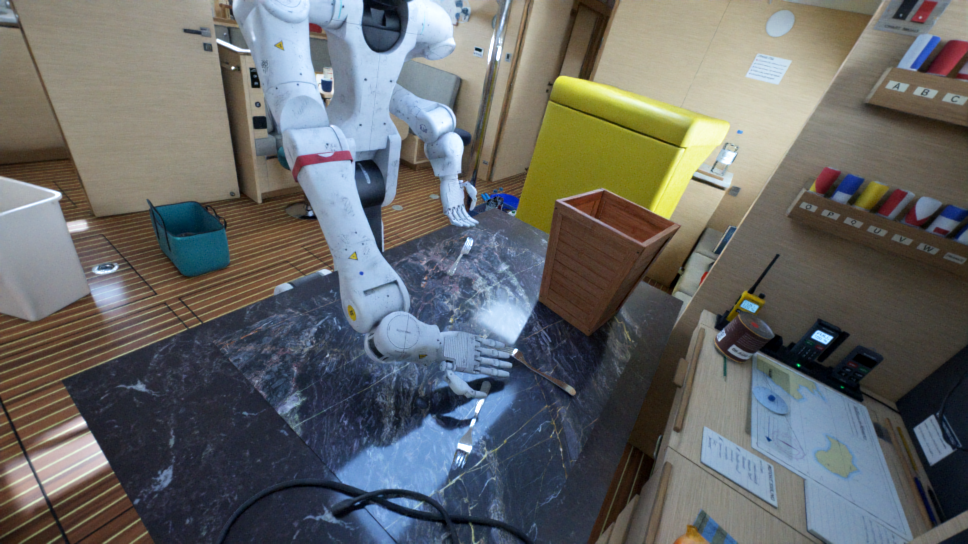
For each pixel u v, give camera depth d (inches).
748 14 98.07
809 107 97.49
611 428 29.89
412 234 111.23
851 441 36.17
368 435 24.97
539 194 91.76
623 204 40.59
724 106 107.42
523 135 167.43
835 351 44.74
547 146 86.99
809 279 43.80
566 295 39.11
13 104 91.36
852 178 37.49
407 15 33.26
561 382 32.28
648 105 70.73
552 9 140.22
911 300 39.44
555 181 87.69
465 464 24.77
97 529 41.73
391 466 23.63
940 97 32.33
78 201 89.69
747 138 106.92
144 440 21.91
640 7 110.74
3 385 52.01
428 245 47.18
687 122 66.29
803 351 44.03
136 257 78.32
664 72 112.83
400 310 26.78
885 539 27.90
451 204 43.18
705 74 107.41
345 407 26.29
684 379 39.04
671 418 37.58
